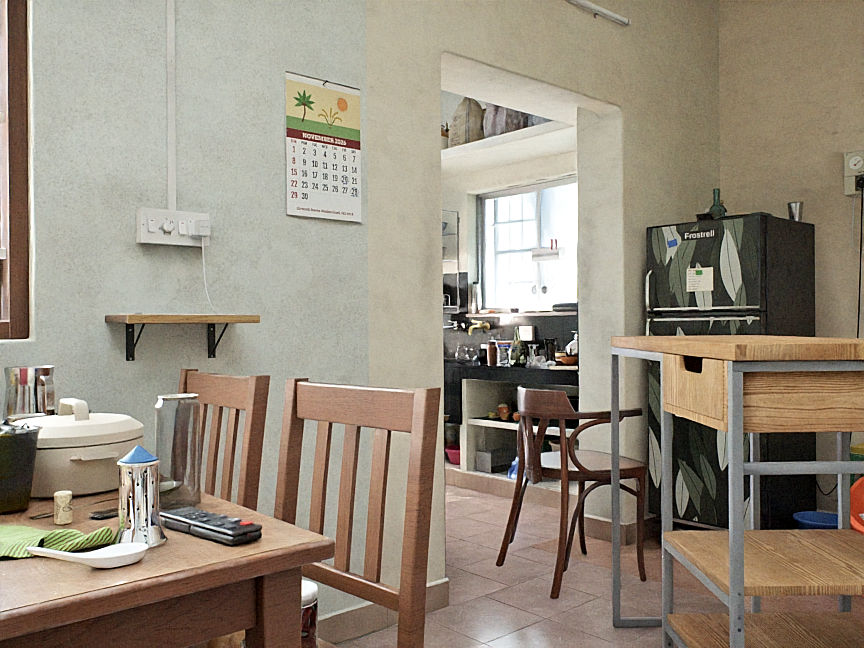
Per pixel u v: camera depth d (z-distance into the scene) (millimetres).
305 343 2395
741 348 1559
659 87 3742
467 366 4754
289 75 2350
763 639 1859
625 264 3546
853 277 3638
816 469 1575
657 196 3727
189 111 2146
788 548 1863
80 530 1044
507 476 4580
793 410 1599
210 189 2186
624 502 3544
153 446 2074
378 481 1361
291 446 1545
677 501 3439
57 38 1917
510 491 4510
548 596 2883
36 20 1885
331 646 1375
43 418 1330
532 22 3117
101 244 1985
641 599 2845
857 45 3618
